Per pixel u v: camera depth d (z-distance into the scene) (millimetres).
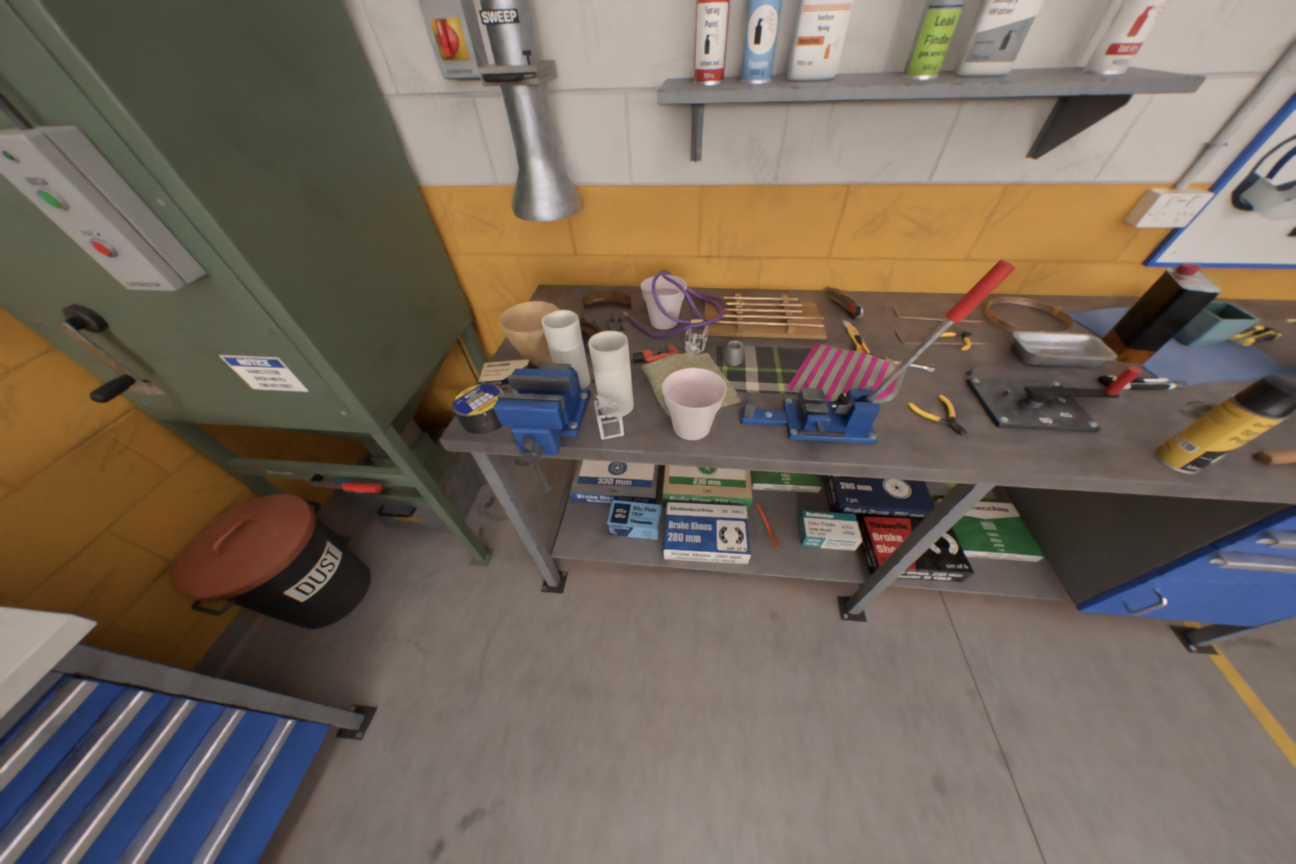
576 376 894
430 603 1525
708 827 1084
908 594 1495
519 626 1458
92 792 683
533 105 885
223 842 863
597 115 1002
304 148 804
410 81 990
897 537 1366
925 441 825
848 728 1223
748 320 1145
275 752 965
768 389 951
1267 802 1085
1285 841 1035
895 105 931
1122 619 1414
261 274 739
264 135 730
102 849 699
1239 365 960
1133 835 1050
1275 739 1175
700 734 1224
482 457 952
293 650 1424
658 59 914
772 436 847
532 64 831
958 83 740
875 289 1259
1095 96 821
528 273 1338
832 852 1045
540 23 890
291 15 765
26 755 593
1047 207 1050
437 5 837
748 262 1236
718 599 1503
